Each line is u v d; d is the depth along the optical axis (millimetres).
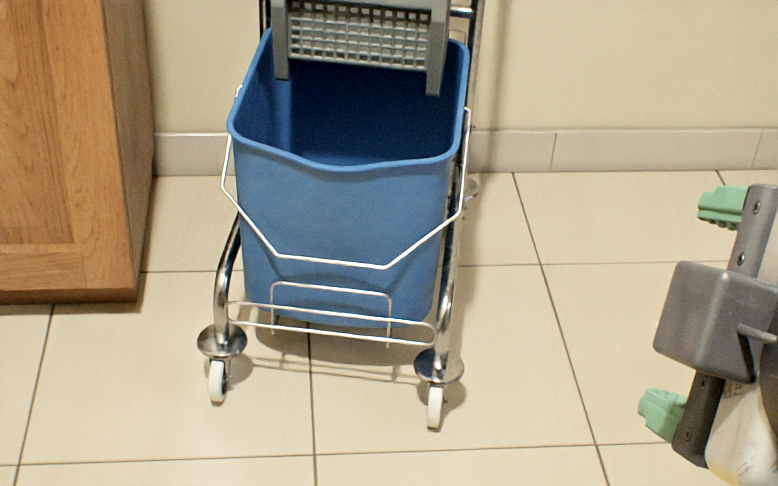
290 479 1518
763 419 335
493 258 1913
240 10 1879
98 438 1558
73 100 1481
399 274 1522
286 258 1488
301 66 1709
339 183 1400
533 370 1705
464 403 1644
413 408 1631
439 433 1595
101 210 1594
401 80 1703
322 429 1590
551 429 1611
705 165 2147
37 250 1630
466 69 1586
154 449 1548
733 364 340
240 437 1573
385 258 1500
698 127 2106
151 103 1956
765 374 326
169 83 1952
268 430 1585
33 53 1441
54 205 1588
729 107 2084
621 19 1951
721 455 350
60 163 1549
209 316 1767
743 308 339
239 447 1558
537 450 1579
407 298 1554
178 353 1698
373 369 1690
